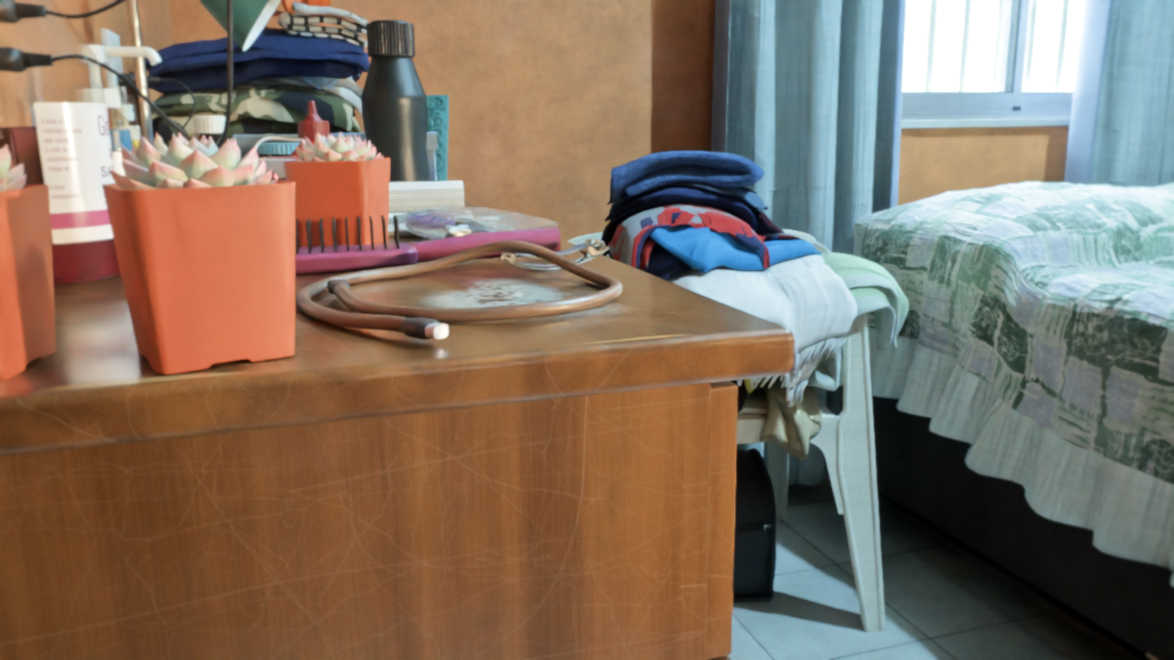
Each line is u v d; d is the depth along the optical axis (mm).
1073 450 1581
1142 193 1985
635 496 461
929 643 1737
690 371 436
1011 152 2531
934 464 1995
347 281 552
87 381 371
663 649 485
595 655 473
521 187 2131
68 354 417
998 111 2550
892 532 2213
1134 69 2426
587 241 669
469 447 428
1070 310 1590
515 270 648
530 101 2096
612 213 1925
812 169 2165
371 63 1140
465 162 2079
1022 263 1730
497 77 2062
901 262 2001
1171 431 1410
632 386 429
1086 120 2427
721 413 478
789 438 1714
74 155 592
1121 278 1642
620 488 457
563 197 2166
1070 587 1656
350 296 508
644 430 455
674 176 1846
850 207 2235
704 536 478
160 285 367
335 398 387
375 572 427
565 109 2125
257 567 409
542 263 648
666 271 1772
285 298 398
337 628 427
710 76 2217
